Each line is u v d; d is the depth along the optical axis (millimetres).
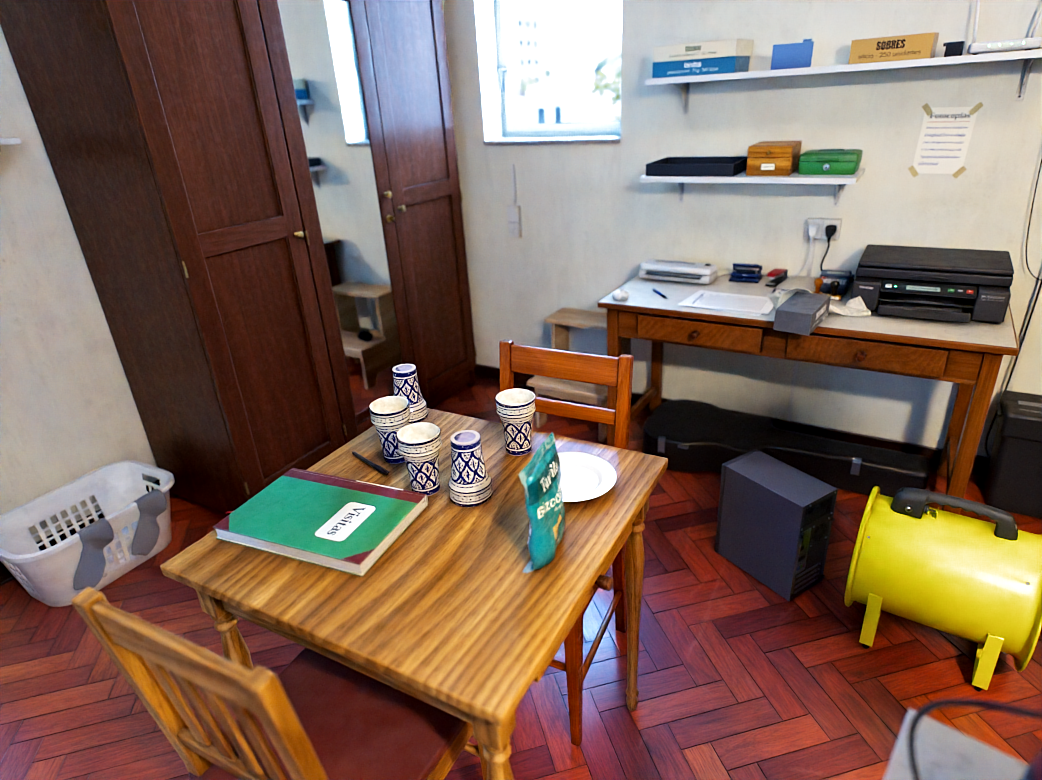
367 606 1056
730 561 2200
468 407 3399
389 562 1152
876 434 2746
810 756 1571
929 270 2113
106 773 1637
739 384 2967
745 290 2499
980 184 2246
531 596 1055
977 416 1995
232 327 2259
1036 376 2382
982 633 1640
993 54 1914
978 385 1960
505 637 980
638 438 3004
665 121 2684
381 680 1056
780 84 2427
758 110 2497
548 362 1691
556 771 1568
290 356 2495
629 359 1581
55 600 2171
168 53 1927
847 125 2371
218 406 2287
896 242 2436
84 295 2390
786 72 2187
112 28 1792
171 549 2442
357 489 1322
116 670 1932
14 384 2253
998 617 1598
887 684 1742
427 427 1342
